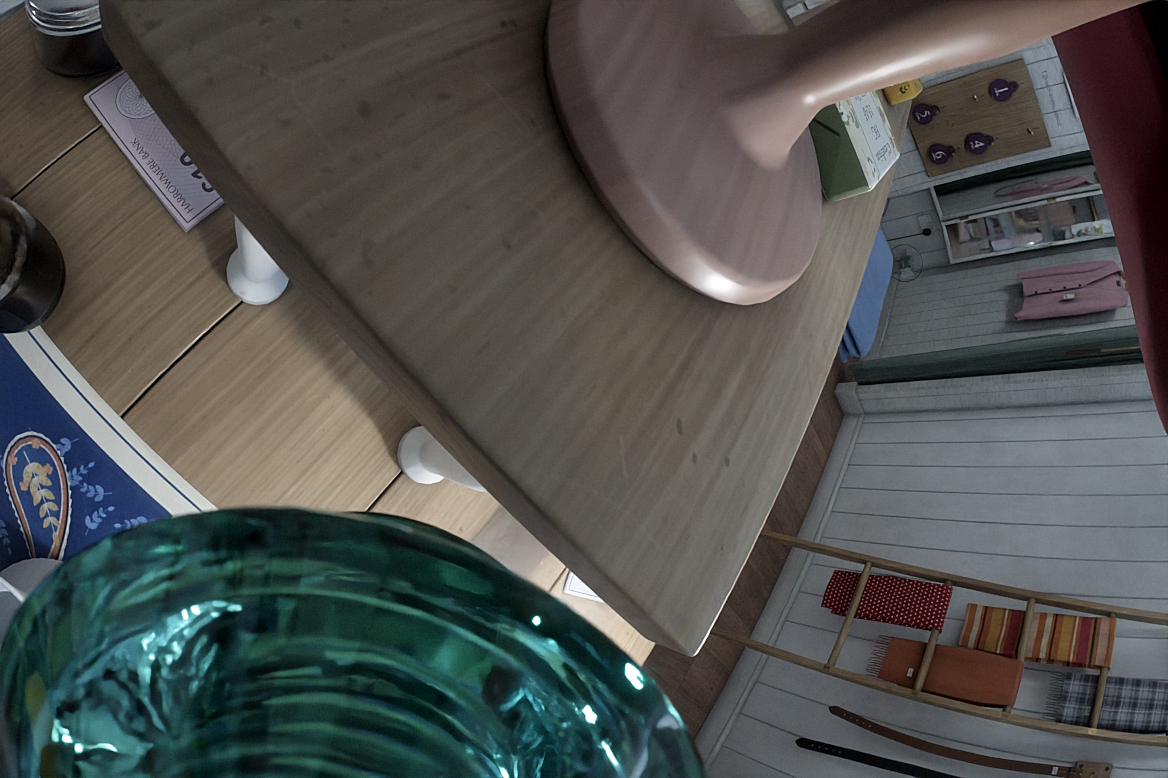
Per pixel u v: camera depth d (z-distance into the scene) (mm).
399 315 101
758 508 175
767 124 137
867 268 597
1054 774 779
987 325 2167
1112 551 1109
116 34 68
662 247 137
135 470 240
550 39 121
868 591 1497
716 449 161
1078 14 63
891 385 2198
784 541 1776
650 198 127
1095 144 135
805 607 1850
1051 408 1647
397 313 101
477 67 114
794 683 1631
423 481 345
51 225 205
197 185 261
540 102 126
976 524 1588
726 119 137
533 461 119
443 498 363
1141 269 119
